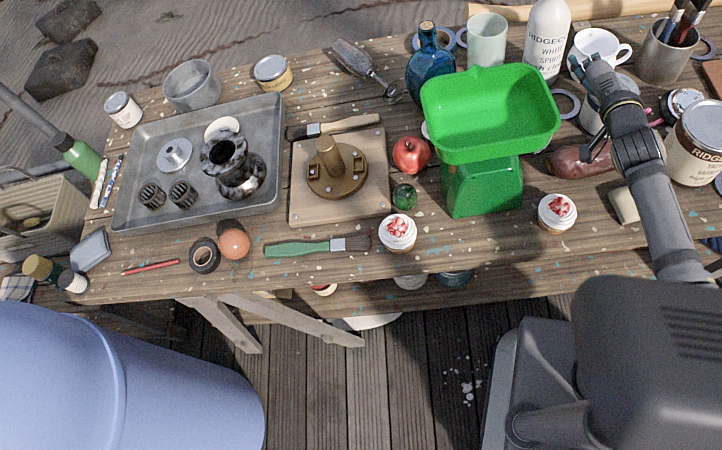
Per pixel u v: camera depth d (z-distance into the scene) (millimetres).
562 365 838
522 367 853
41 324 710
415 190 735
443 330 1455
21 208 1315
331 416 1392
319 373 1467
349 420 1376
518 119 612
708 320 230
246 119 968
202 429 1046
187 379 1070
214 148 828
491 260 718
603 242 684
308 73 1004
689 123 618
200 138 971
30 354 647
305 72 1008
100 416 724
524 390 832
